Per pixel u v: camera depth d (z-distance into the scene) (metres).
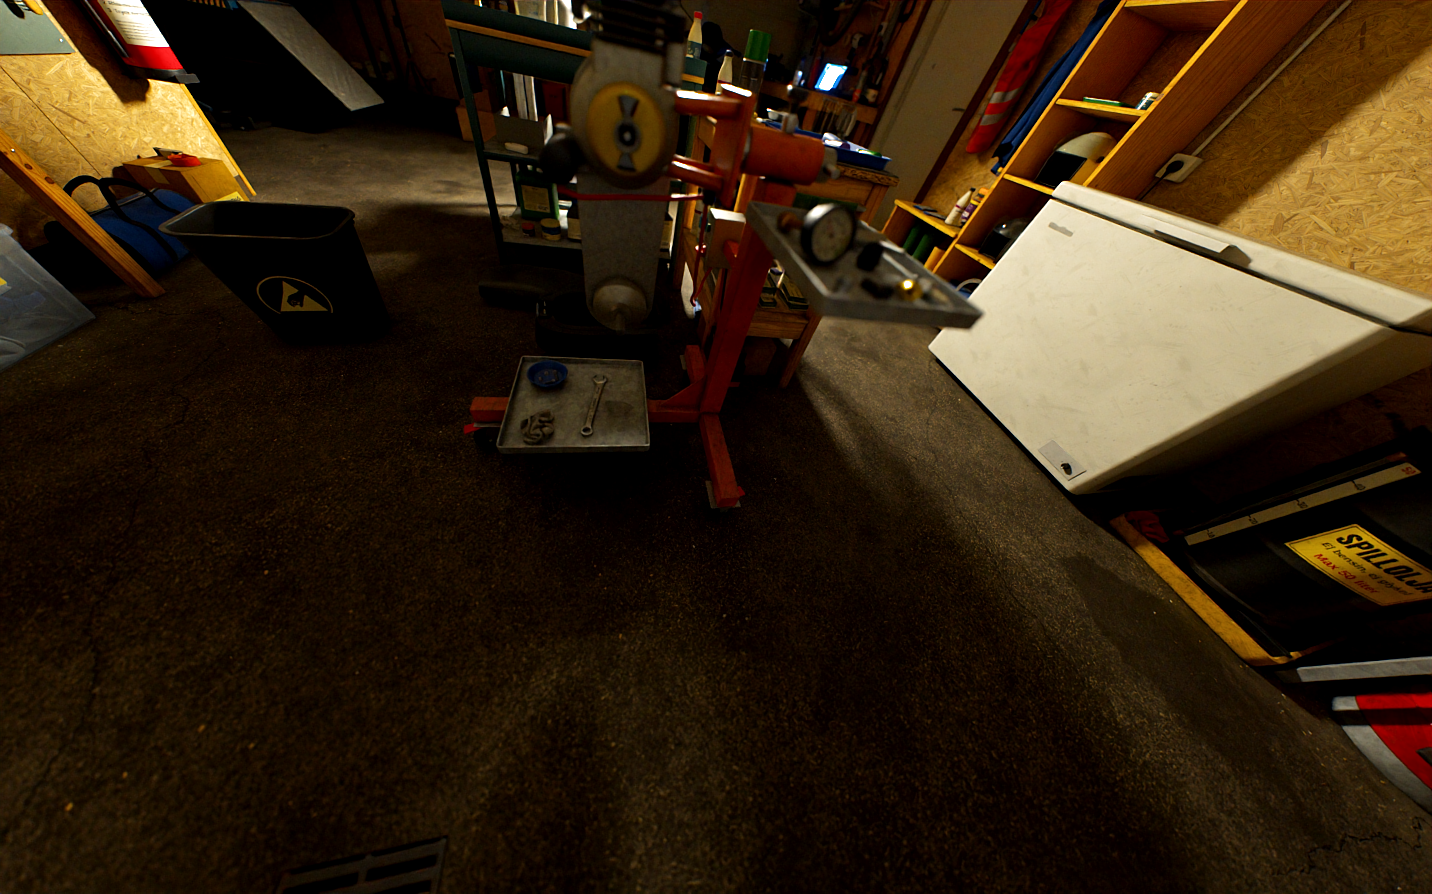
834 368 1.598
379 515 0.806
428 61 3.770
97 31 1.190
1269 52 1.116
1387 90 0.953
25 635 0.560
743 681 0.712
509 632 0.698
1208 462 1.197
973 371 1.591
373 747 0.554
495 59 1.154
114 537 0.677
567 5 1.555
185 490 0.762
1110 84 1.465
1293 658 0.905
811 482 1.111
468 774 0.554
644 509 0.943
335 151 2.426
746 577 0.865
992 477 1.281
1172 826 0.659
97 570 0.637
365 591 0.699
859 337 1.855
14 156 0.853
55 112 1.105
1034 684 0.803
